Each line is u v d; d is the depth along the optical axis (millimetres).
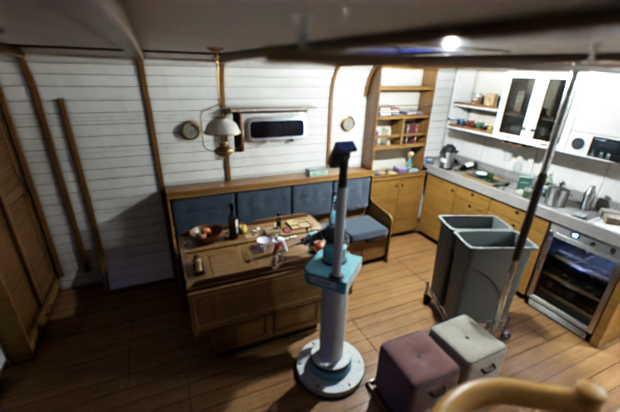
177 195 2908
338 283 1832
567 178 3073
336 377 2232
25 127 2550
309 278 1906
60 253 2988
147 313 2856
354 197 3720
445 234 2667
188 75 2827
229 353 2476
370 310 2972
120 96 2720
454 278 2536
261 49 1704
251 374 2322
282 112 3326
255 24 723
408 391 1869
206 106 3021
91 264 3134
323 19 618
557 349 2612
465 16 539
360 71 3412
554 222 2779
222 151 1965
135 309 2898
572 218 2632
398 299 3126
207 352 2488
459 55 1865
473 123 3536
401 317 2900
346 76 3404
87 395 2141
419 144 3923
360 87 3573
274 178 3449
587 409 1034
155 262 3268
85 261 3083
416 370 1912
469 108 3906
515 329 2803
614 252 2426
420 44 741
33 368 2316
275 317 2480
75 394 2145
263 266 2206
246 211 3246
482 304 2514
